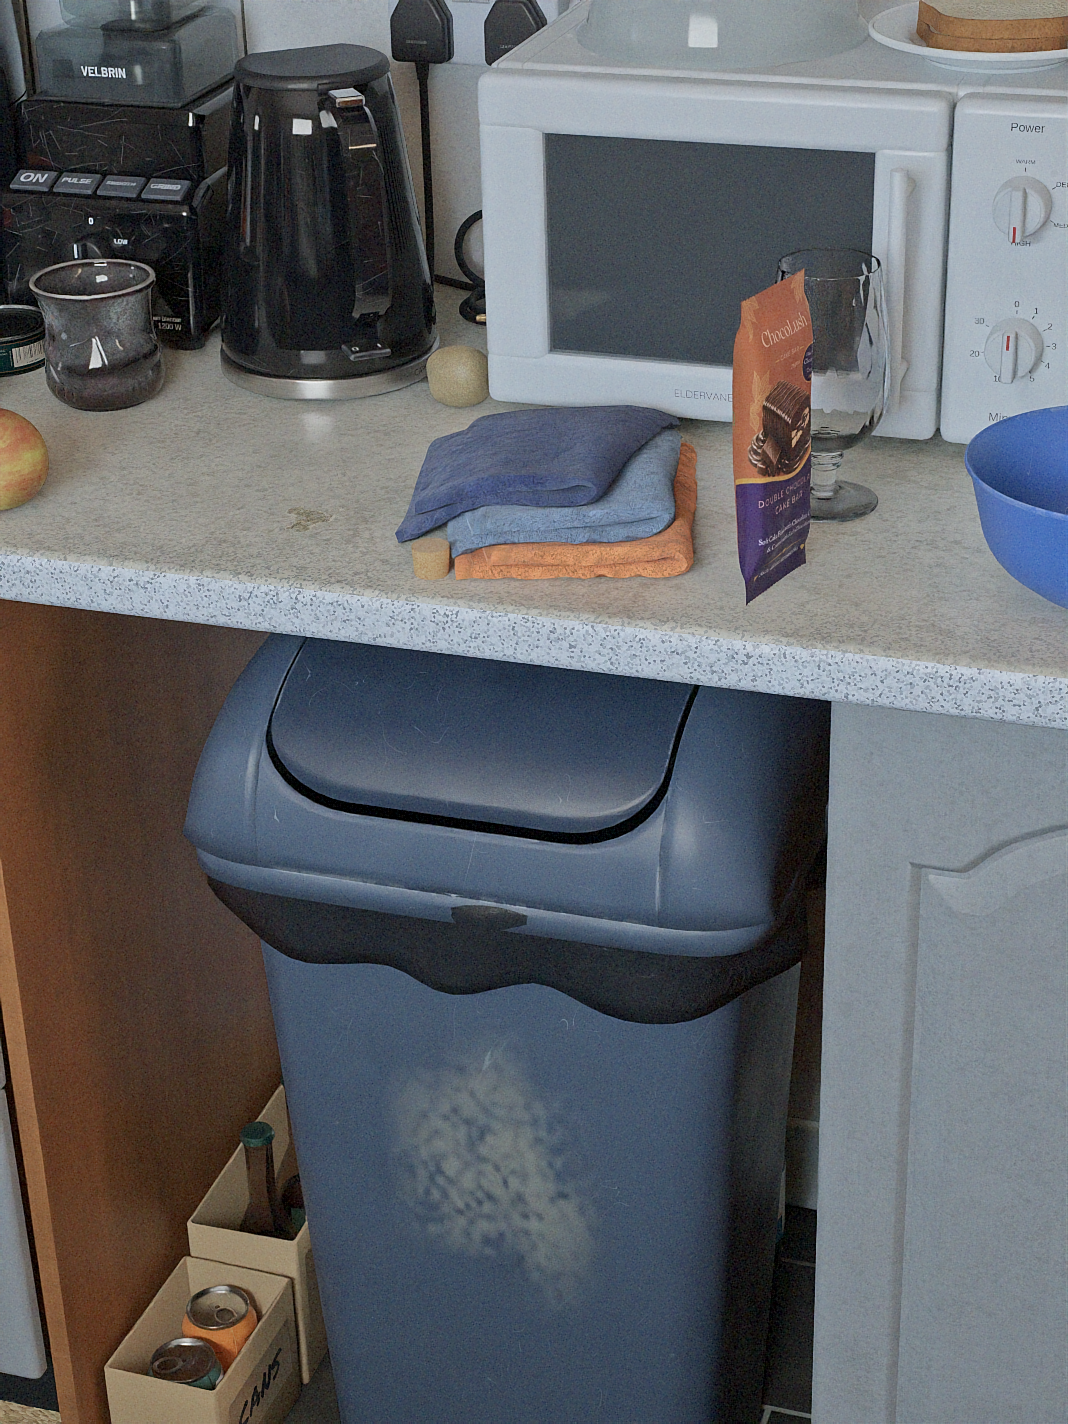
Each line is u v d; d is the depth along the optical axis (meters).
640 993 1.813
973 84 1.763
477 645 1.669
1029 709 1.565
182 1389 2.162
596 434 1.771
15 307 2.119
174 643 2.167
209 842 1.871
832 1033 1.758
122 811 2.112
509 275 1.890
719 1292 2.002
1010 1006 1.705
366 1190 2.022
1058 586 1.585
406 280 1.984
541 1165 1.949
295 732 1.831
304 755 1.825
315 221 1.935
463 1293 2.043
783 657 1.603
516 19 2.062
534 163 1.847
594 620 1.639
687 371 1.881
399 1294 2.066
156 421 1.967
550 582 1.687
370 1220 2.036
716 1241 1.968
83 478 1.869
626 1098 1.892
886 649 1.588
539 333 1.904
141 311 1.965
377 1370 2.117
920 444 1.883
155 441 1.930
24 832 1.957
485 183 1.865
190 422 1.963
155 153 2.078
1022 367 1.775
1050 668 1.559
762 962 1.856
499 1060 1.913
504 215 1.871
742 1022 1.886
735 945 1.776
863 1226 1.822
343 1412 2.174
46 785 1.981
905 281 1.798
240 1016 2.399
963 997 1.714
